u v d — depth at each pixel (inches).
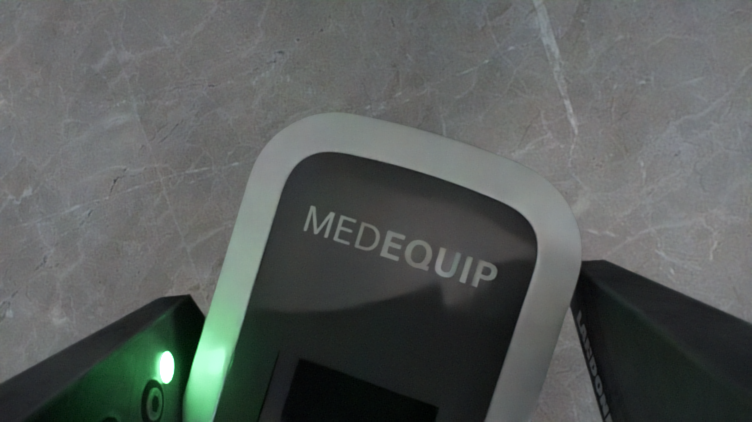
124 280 6.71
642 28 5.91
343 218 4.08
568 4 6.01
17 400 2.92
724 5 5.81
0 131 6.91
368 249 4.06
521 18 6.08
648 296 3.55
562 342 6.05
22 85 6.87
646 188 5.92
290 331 4.14
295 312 4.13
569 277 3.99
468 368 3.97
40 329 6.86
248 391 4.18
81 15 6.76
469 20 6.15
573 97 6.01
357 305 4.07
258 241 4.18
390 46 6.27
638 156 5.93
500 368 3.94
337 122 4.19
